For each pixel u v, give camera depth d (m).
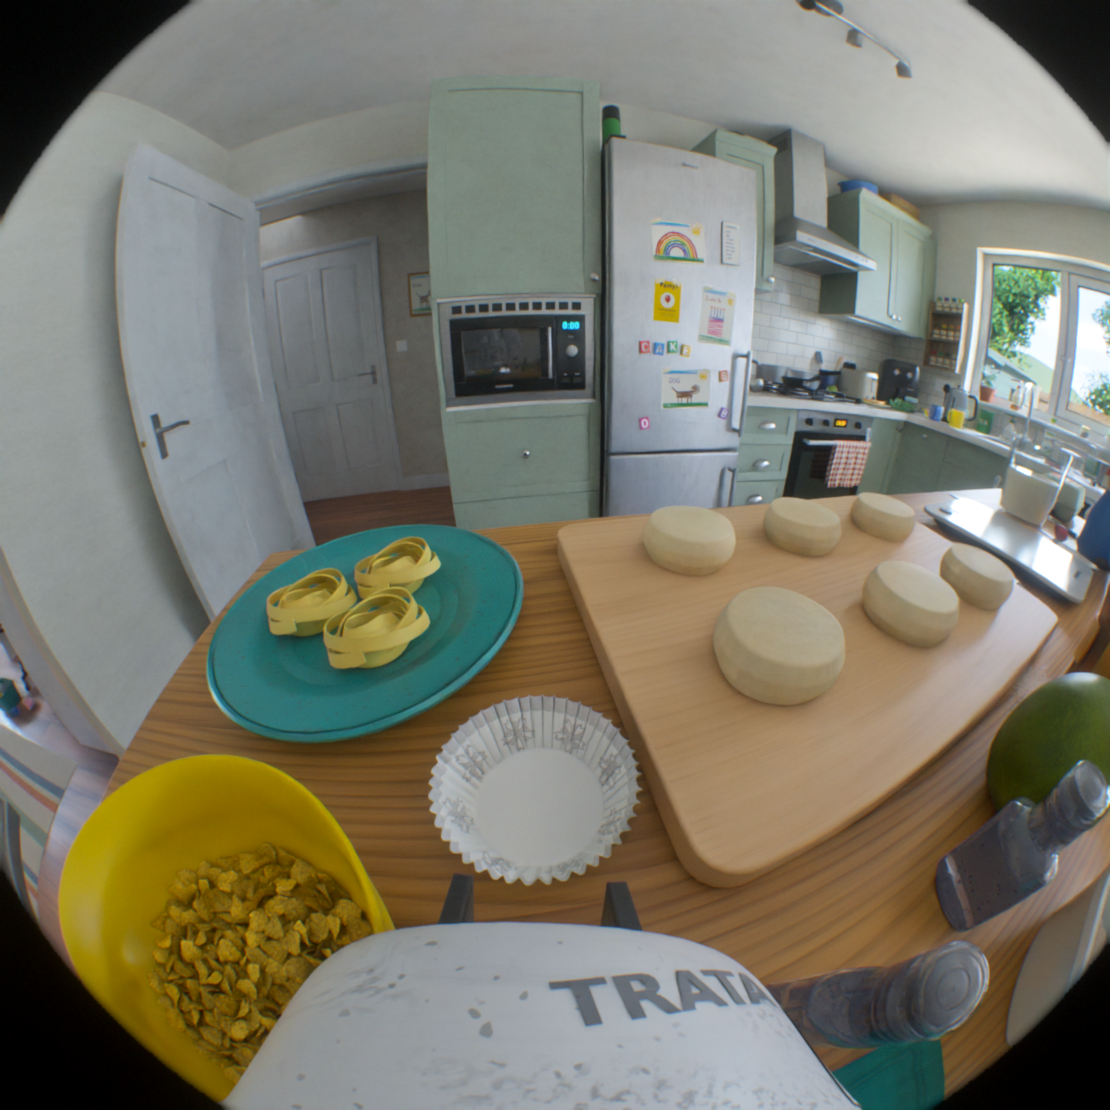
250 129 0.771
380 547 0.274
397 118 1.058
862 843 0.097
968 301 1.409
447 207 0.968
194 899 0.059
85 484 0.595
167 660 0.922
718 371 1.342
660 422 1.397
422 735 0.152
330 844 0.083
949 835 0.086
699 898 0.092
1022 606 0.174
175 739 0.121
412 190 2.041
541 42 0.743
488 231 1.038
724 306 1.224
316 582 0.220
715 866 0.088
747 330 1.282
